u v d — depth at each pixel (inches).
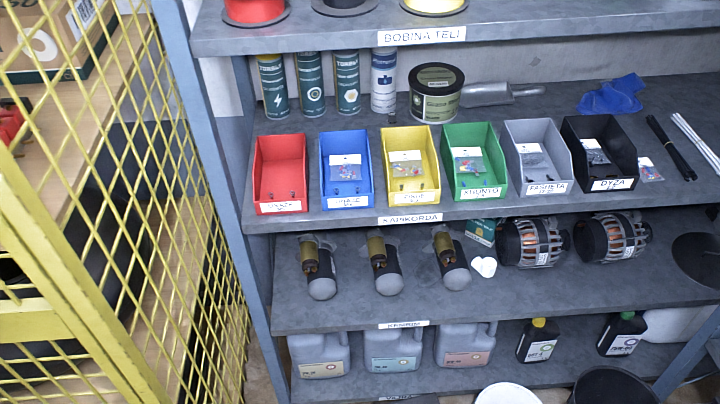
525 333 62.36
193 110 32.83
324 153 45.70
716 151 45.09
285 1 32.52
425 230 60.62
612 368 59.62
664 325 64.38
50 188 29.77
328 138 44.56
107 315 30.60
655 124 47.07
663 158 44.66
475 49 50.88
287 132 49.04
